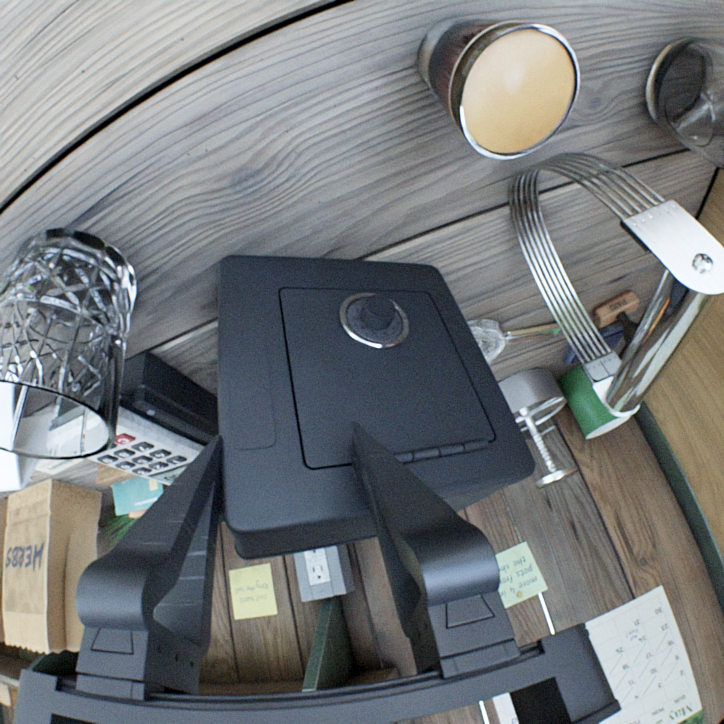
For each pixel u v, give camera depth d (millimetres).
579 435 514
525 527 476
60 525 395
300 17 125
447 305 225
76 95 113
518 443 172
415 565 81
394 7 118
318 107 149
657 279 339
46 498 396
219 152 156
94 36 97
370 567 514
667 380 392
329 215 201
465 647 68
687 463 383
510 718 346
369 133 165
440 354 197
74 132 125
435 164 187
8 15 73
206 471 119
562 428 528
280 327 180
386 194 197
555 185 213
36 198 142
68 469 395
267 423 146
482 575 77
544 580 431
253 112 144
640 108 169
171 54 114
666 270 101
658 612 352
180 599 101
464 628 71
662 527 406
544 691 63
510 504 499
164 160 151
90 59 104
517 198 224
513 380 443
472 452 161
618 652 346
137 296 213
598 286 326
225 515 121
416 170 188
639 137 187
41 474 393
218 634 517
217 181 167
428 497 104
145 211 169
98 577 71
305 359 172
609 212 241
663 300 107
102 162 141
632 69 147
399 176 189
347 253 227
